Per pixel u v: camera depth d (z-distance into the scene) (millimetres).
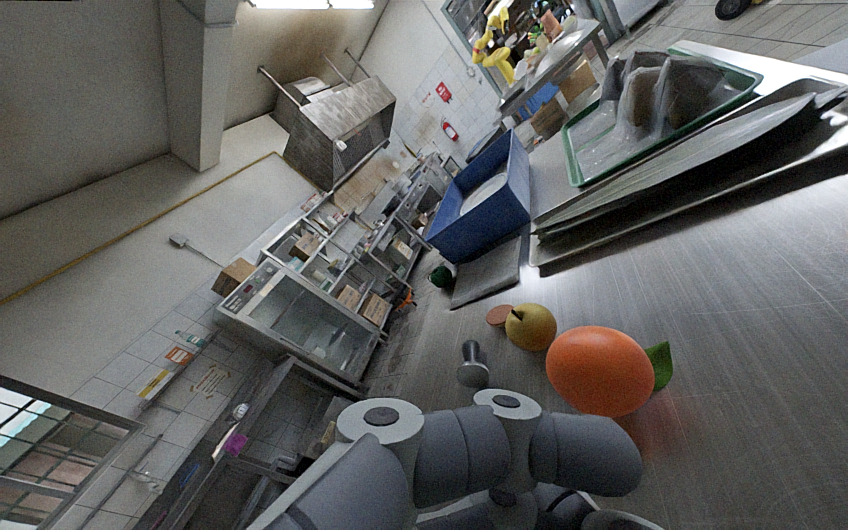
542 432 70
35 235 1766
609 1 3207
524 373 399
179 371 1999
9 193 1627
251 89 2809
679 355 274
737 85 442
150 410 1832
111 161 2048
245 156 2987
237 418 1788
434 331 679
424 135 5294
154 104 2007
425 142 5392
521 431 69
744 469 201
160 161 2408
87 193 2008
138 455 1727
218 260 2437
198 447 1883
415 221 4199
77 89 1538
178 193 2413
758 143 329
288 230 2567
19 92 1344
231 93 2604
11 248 1682
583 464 65
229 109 2746
